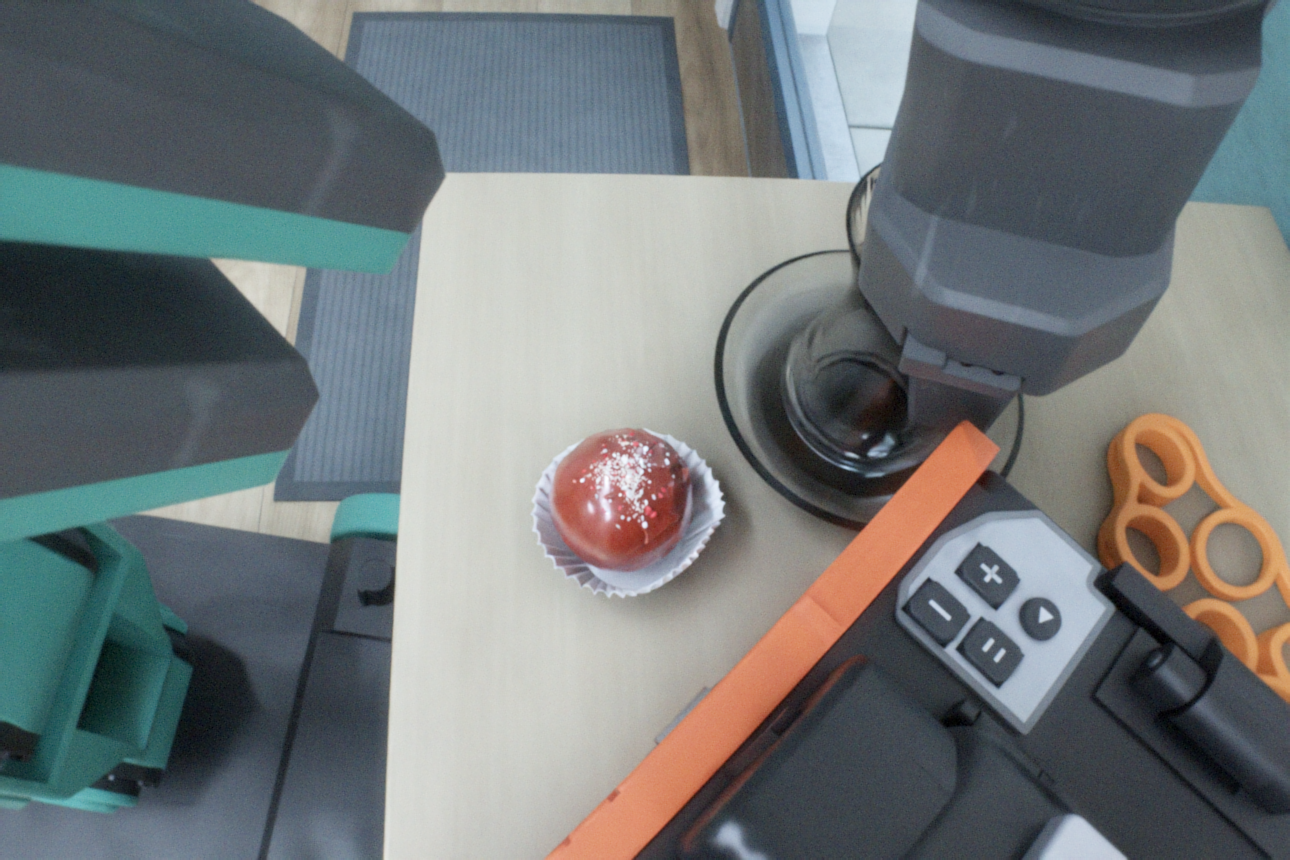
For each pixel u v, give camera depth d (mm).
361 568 924
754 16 1465
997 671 157
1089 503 299
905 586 164
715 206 342
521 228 330
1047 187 141
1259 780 145
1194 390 325
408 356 1319
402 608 264
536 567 273
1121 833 148
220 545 1001
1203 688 150
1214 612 273
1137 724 156
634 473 244
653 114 1579
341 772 884
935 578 166
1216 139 123
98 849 844
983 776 131
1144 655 162
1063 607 165
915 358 164
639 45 1659
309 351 1308
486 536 276
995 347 156
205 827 865
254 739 910
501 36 1641
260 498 1206
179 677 812
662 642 266
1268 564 286
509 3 1693
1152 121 122
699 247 333
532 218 332
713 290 324
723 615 271
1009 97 128
